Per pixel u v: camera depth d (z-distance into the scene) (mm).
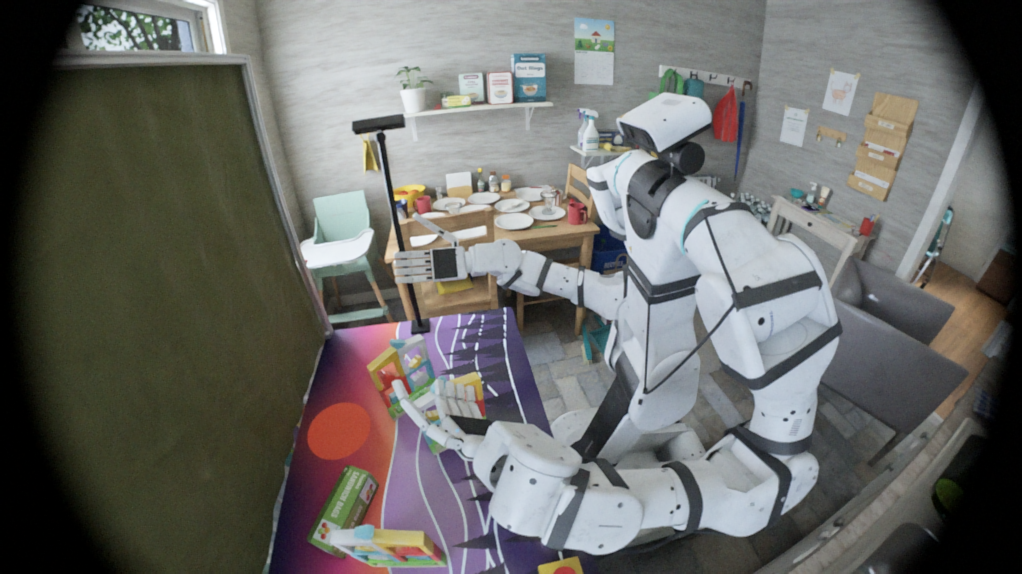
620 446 829
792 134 2008
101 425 228
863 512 345
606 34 1833
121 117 287
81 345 223
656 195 468
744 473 354
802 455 316
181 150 418
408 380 735
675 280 526
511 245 797
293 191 1908
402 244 870
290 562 440
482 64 1811
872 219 1452
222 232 537
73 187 224
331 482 597
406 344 702
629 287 651
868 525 324
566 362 1919
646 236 505
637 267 581
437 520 545
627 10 1768
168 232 395
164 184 381
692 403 666
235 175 594
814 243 2005
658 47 1932
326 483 593
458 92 1872
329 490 580
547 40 1803
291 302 814
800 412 315
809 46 1633
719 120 2245
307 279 890
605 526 290
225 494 403
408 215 1916
